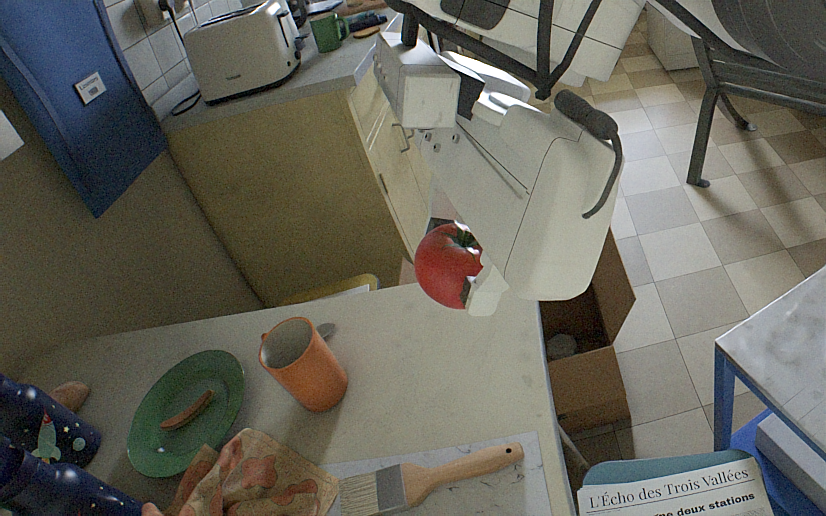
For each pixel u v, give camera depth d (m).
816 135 2.514
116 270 0.567
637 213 1.951
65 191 0.469
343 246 1.139
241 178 0.913
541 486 0.424
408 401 0.480
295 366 0.396
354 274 1.196
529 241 0.205
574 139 0.221
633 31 3.722
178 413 0.370
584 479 0.691
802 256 1.791
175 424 0.350
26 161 0.393
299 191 1.008
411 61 0.192
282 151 0.939
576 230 0.211
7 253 0.344
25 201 0.385
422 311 0.594
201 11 0.924
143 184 0.683
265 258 1.042
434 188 0.290
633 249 1.782
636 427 1.209
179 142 0.787
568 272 0.214
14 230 0.360
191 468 0.315
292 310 0.553
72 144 0.457
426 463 0.421
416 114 0.185
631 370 1.360
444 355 0.542
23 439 0.217
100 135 0.527
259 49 0.824
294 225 1.043
